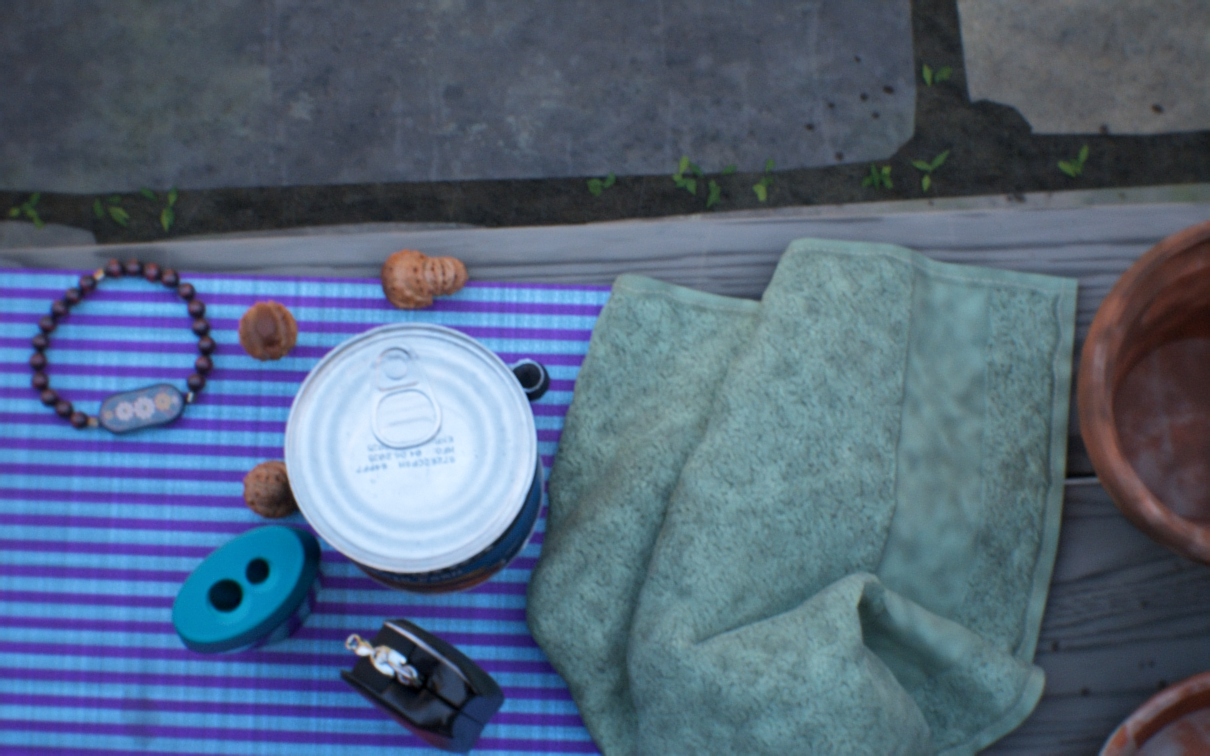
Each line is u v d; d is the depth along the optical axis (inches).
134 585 39.69
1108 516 40.05
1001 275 40.41
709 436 38.40
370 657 34.11
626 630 38.75
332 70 75.45
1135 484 35.95
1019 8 75.95
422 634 34.07
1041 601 39.62
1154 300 37.52
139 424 39.80
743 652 37.28
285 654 39.55
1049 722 39.56
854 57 75.65
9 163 74.97
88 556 39.76
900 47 75.72
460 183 75.02
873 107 75.42
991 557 39.34
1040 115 75.46
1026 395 40.07
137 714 39.39
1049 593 39.86
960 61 75.69
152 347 40.26
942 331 40.14
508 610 39.68
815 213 74.95
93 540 39.79
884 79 75.55
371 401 35.72
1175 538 35.83
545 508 39.93
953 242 40.69
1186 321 39.44
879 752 37.38
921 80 75.60
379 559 35.44
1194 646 39.75
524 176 75.06
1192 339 40.24
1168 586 39.89
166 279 40.11
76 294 40.08
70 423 39.83
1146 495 36.76
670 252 40.63
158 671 39.50
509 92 75.39
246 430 40.07
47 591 39.67
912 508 38.88
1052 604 39.84
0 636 39.56
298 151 75.09
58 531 39.81
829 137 75.28
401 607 39.68
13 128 75.14
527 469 35.64
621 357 39.78
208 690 39.46
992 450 39.67
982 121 75.42
